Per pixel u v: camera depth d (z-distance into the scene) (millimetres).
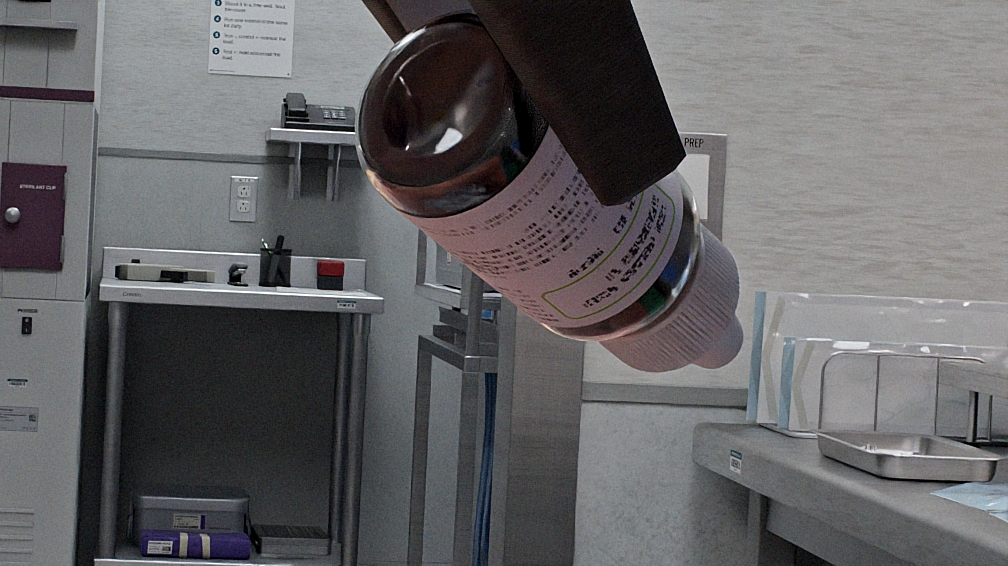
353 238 7411
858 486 2269
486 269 405
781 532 2783
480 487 7299
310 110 7290
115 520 6765
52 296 6380
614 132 379
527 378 2918
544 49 370
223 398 7378
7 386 6371
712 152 2944
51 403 6385
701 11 2945
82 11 6374
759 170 2956
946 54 2978
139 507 7007
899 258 2976
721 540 2959
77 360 6390
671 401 2946
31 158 6367
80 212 6383
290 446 7403
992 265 2989
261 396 7391
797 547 2969
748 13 2951
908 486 2276
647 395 2943
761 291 2879
